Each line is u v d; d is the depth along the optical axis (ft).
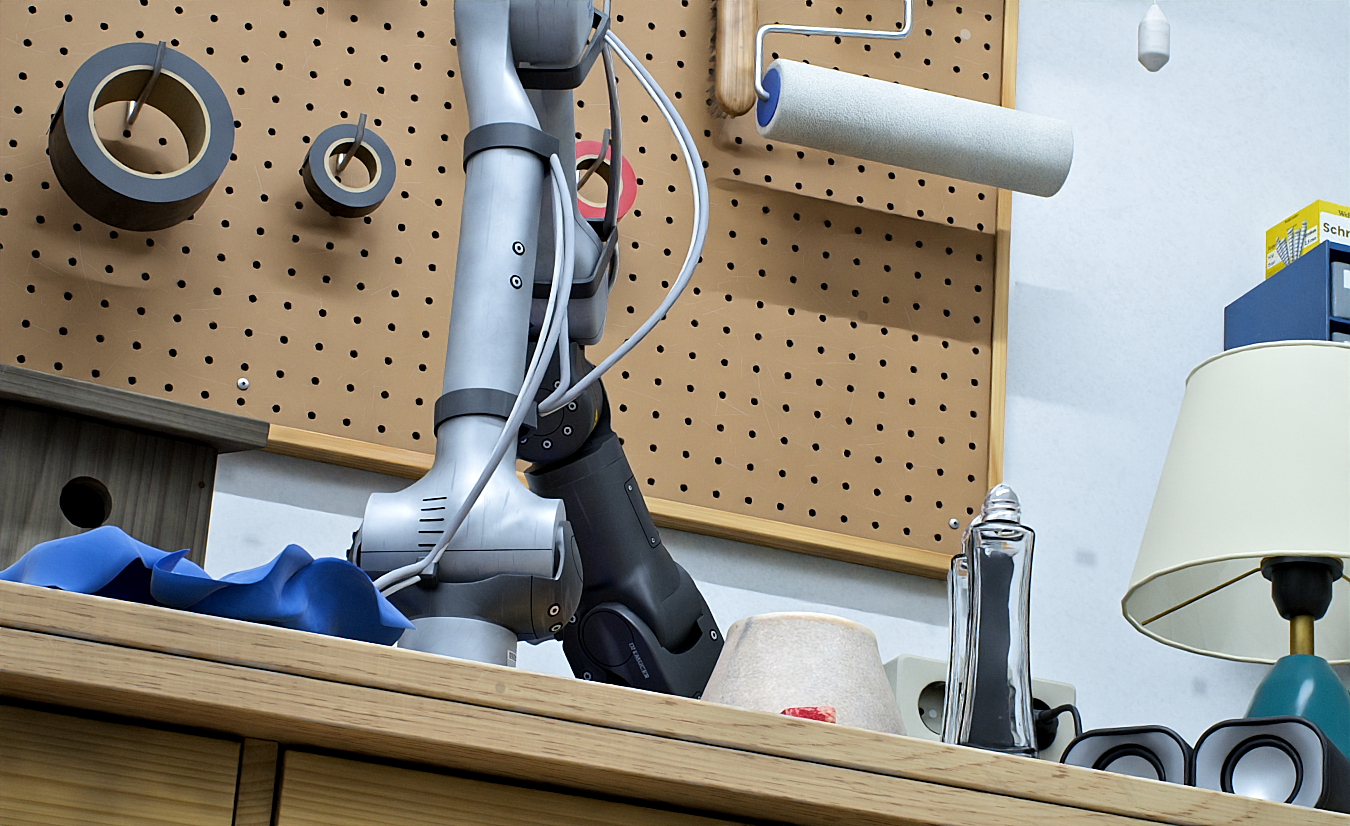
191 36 7.851
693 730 5.627
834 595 8.107
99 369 7.522
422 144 7.985
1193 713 8.371
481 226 6.347
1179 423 7.407
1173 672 8.386
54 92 7.684
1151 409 8.599
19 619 5.267
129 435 6.693
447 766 5.595
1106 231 8.714
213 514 7.596
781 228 8.275
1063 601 8.334
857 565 8.154
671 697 5.631
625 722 5.586
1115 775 5.895
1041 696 8.064
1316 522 7.007
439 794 5.567
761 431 8.083
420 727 5.457
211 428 6.640
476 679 5.513
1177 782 6.338
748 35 8.238
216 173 7.464
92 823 5.343
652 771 5.581
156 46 7.520
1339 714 7.112
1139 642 8.377
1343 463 7.092
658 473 7.949
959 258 8.436
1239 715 8.418
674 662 7.138
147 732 5.420
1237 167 8.927
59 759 5.355
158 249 7.660
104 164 7.371
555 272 6.224
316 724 5.405
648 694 5.617
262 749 5.501
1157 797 5.911
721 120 8.306
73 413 6.660
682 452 7.989
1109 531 8.443
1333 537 6.987
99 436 6.665
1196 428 7.302
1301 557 7.270
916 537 8.150
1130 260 8.714
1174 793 5.926
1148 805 5.900
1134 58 8.913
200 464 6.740
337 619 5.660
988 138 8.171
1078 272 8.645
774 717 5.688
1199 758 6.334
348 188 7.715
